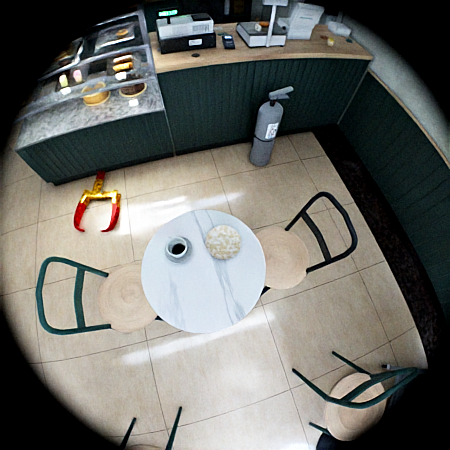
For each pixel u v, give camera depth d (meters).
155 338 1.503
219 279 0.987
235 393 1.384
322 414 1.336
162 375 1.406
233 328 1.559
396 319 1.620
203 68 1.433
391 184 1.893
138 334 1.505
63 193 1.945
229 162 2.174
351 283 1.731
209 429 1.280
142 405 1.316
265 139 1.852
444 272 1.525
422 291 1.721
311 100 1.963
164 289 0.957
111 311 1.141
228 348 1.502
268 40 1.433
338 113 2.228
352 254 1.836
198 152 2.208
